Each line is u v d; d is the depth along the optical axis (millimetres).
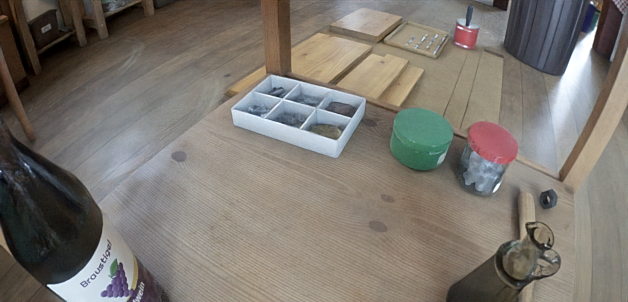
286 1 549
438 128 426
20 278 483
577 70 1385
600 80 1336
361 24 1437
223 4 1890
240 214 379
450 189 406
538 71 1285
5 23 945
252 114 512
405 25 1552
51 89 1173
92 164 791
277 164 443
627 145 862
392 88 1027
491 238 343
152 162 444
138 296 217
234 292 303
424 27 1528
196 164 442
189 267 321
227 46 1346
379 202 393
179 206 385
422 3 1973
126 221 362
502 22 1861
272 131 475
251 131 497
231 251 340
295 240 353
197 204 389
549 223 349
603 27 1610
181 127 913
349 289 307
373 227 365
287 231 362
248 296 300
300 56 1197
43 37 1333
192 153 459
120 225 357
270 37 587
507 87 1126
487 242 339
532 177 417
